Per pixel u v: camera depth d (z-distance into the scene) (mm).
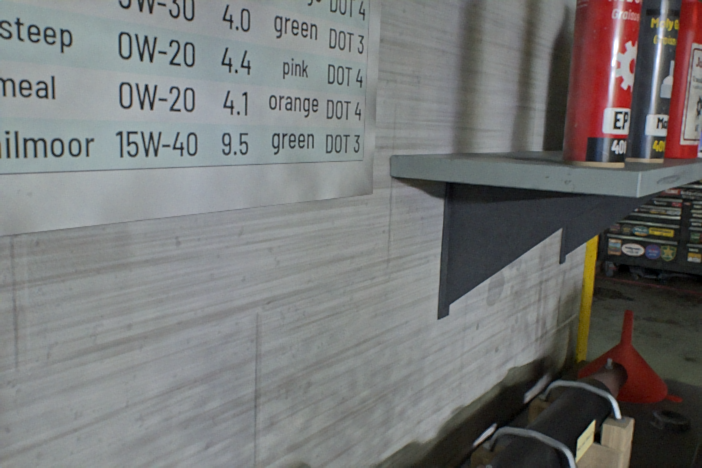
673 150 879
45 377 396
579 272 1298
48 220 377
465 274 796
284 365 581
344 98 591
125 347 441
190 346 488
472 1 786
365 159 630
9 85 350
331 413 651
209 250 492
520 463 711
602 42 576
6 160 354
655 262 6107
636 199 1106
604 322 4852
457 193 791
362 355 684
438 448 864
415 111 710
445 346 843
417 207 739
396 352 741
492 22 838
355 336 669
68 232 397
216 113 470
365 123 623
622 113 586
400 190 705
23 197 364
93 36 386
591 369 1206
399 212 709
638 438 1005
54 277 393
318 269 604
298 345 594
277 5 507
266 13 498
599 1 574
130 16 404
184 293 477
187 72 445
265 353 558
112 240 422
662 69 717
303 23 534
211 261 495
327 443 651
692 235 5904
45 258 387
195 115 455
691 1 877
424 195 749
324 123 572
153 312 456
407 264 737
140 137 421
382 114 658
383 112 659
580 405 861
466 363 904
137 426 457
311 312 604
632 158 737
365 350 687
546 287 1143
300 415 609
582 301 1327
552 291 1173
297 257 577
